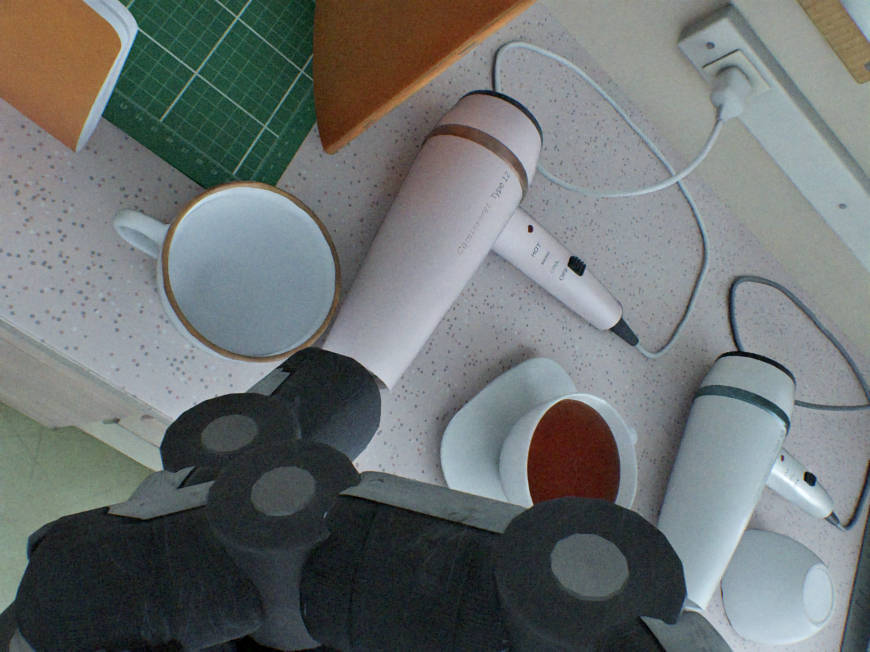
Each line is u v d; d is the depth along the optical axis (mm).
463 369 531
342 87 457
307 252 436
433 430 511
